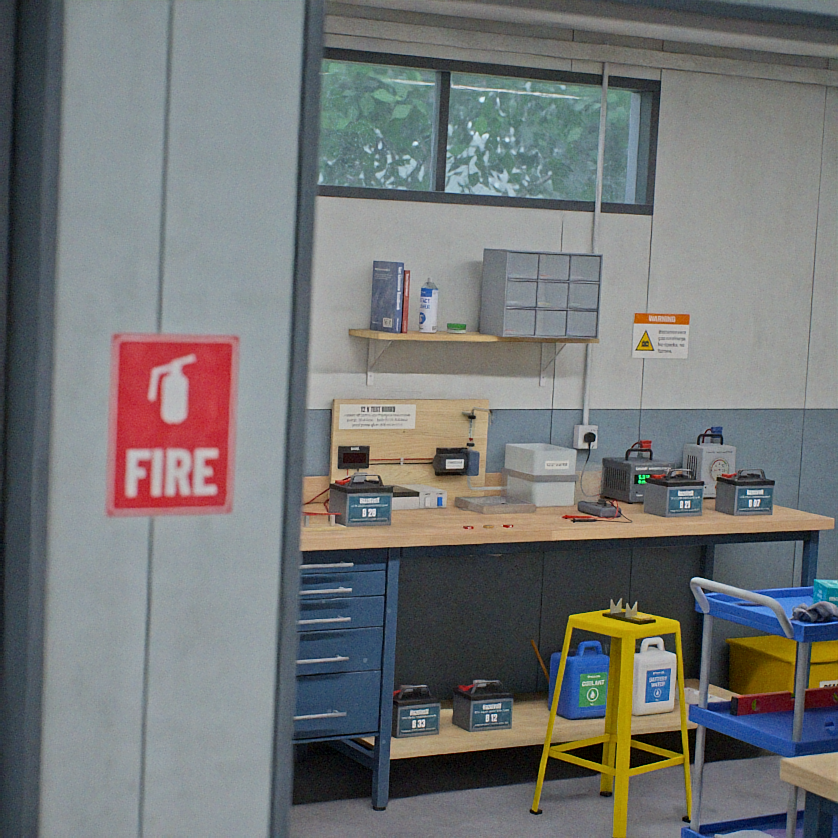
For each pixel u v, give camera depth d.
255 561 2.216
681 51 7.305
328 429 6.748
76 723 2.131
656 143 7.284
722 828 5.537
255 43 2.149
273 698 2.246
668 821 6.282
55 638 2.108
